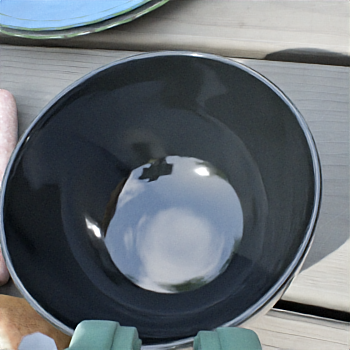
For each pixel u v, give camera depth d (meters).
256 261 0.216
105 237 0.238
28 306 0.239
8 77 0.345
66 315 0.180
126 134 0.239
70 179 0.230
